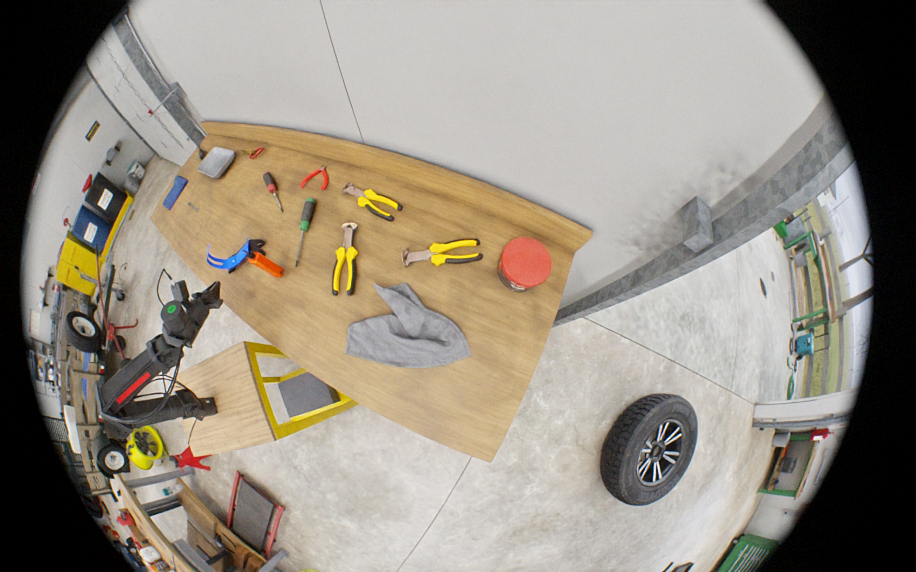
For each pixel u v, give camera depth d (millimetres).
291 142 731
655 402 1125
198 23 216
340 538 1041
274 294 618
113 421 140
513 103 379
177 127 871
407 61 365
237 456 1173
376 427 1312
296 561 907
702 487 999
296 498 1121
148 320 1434
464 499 1176
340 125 617
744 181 213
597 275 751
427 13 258
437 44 314
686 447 980
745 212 211
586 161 417
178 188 756
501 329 597
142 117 869
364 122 576
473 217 685
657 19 121
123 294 1466
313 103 553
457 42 300
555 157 448
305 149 746
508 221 677
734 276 1606
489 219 683
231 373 558
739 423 1142
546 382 1392
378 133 601
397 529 1095
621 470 984
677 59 153
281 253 654
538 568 952
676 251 402
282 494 1119
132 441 689
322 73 439
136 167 1910
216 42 317
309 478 1182
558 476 1205
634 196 420
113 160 1378
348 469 1221
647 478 995
